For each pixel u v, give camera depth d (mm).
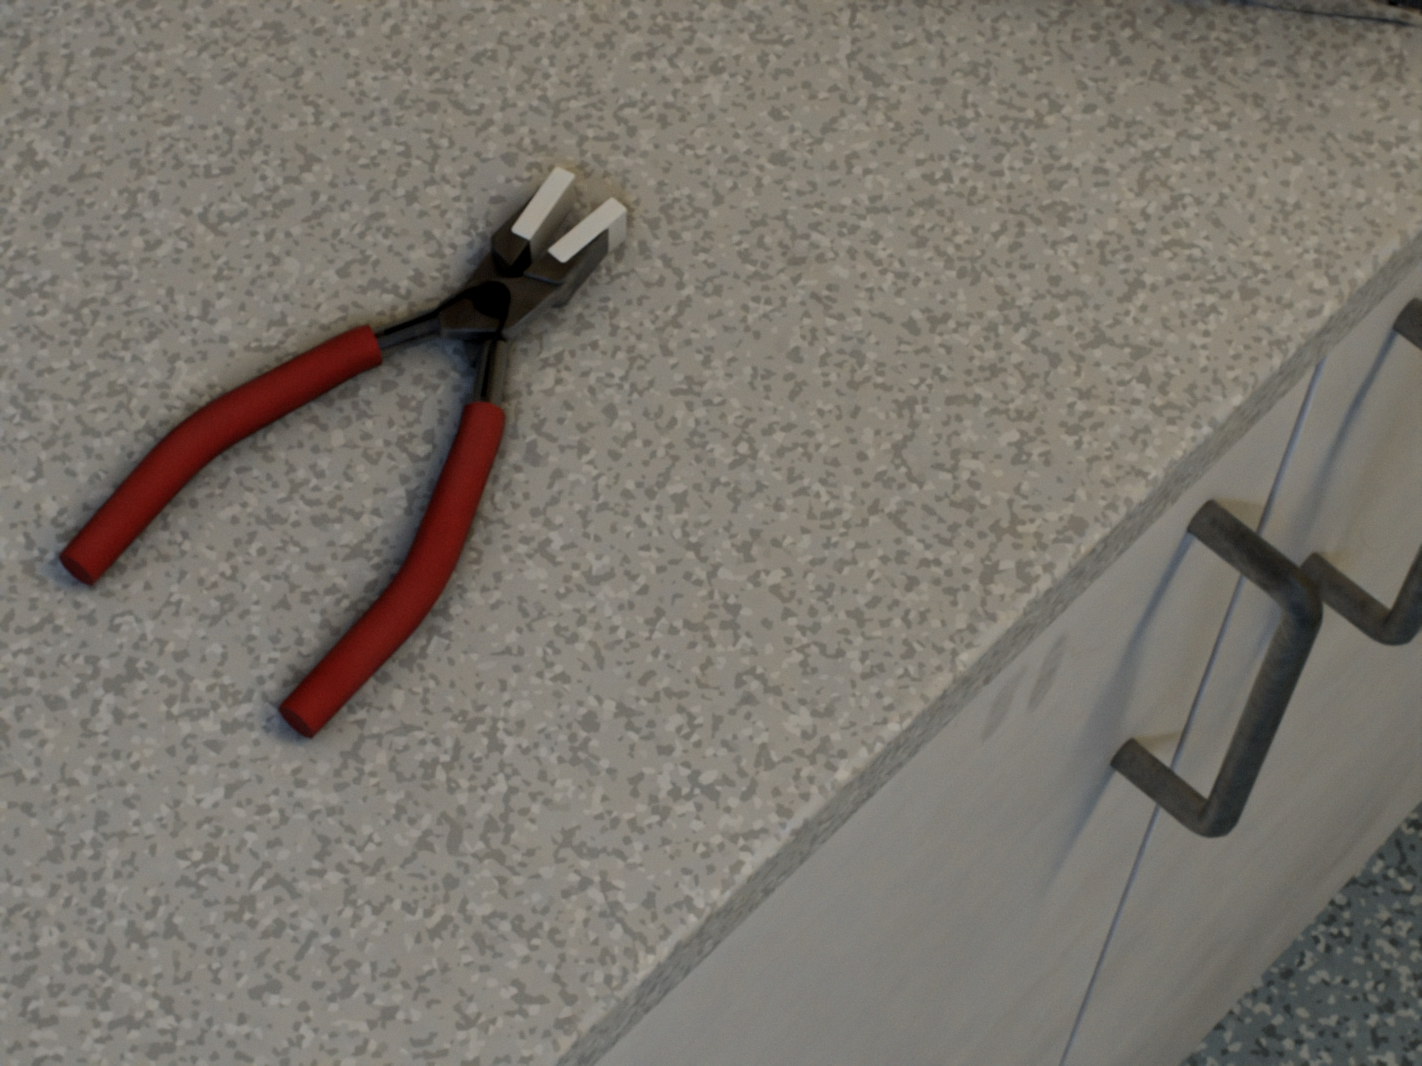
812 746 594
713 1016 692
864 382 637
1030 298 650
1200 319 648
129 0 684
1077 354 643
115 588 607
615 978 568
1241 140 673
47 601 605
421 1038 561
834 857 684
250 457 624
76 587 607
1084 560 622
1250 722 780
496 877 578
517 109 672
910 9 690
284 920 572
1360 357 770
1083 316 648
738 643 605
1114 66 683
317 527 616
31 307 641
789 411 633
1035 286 651
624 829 584
